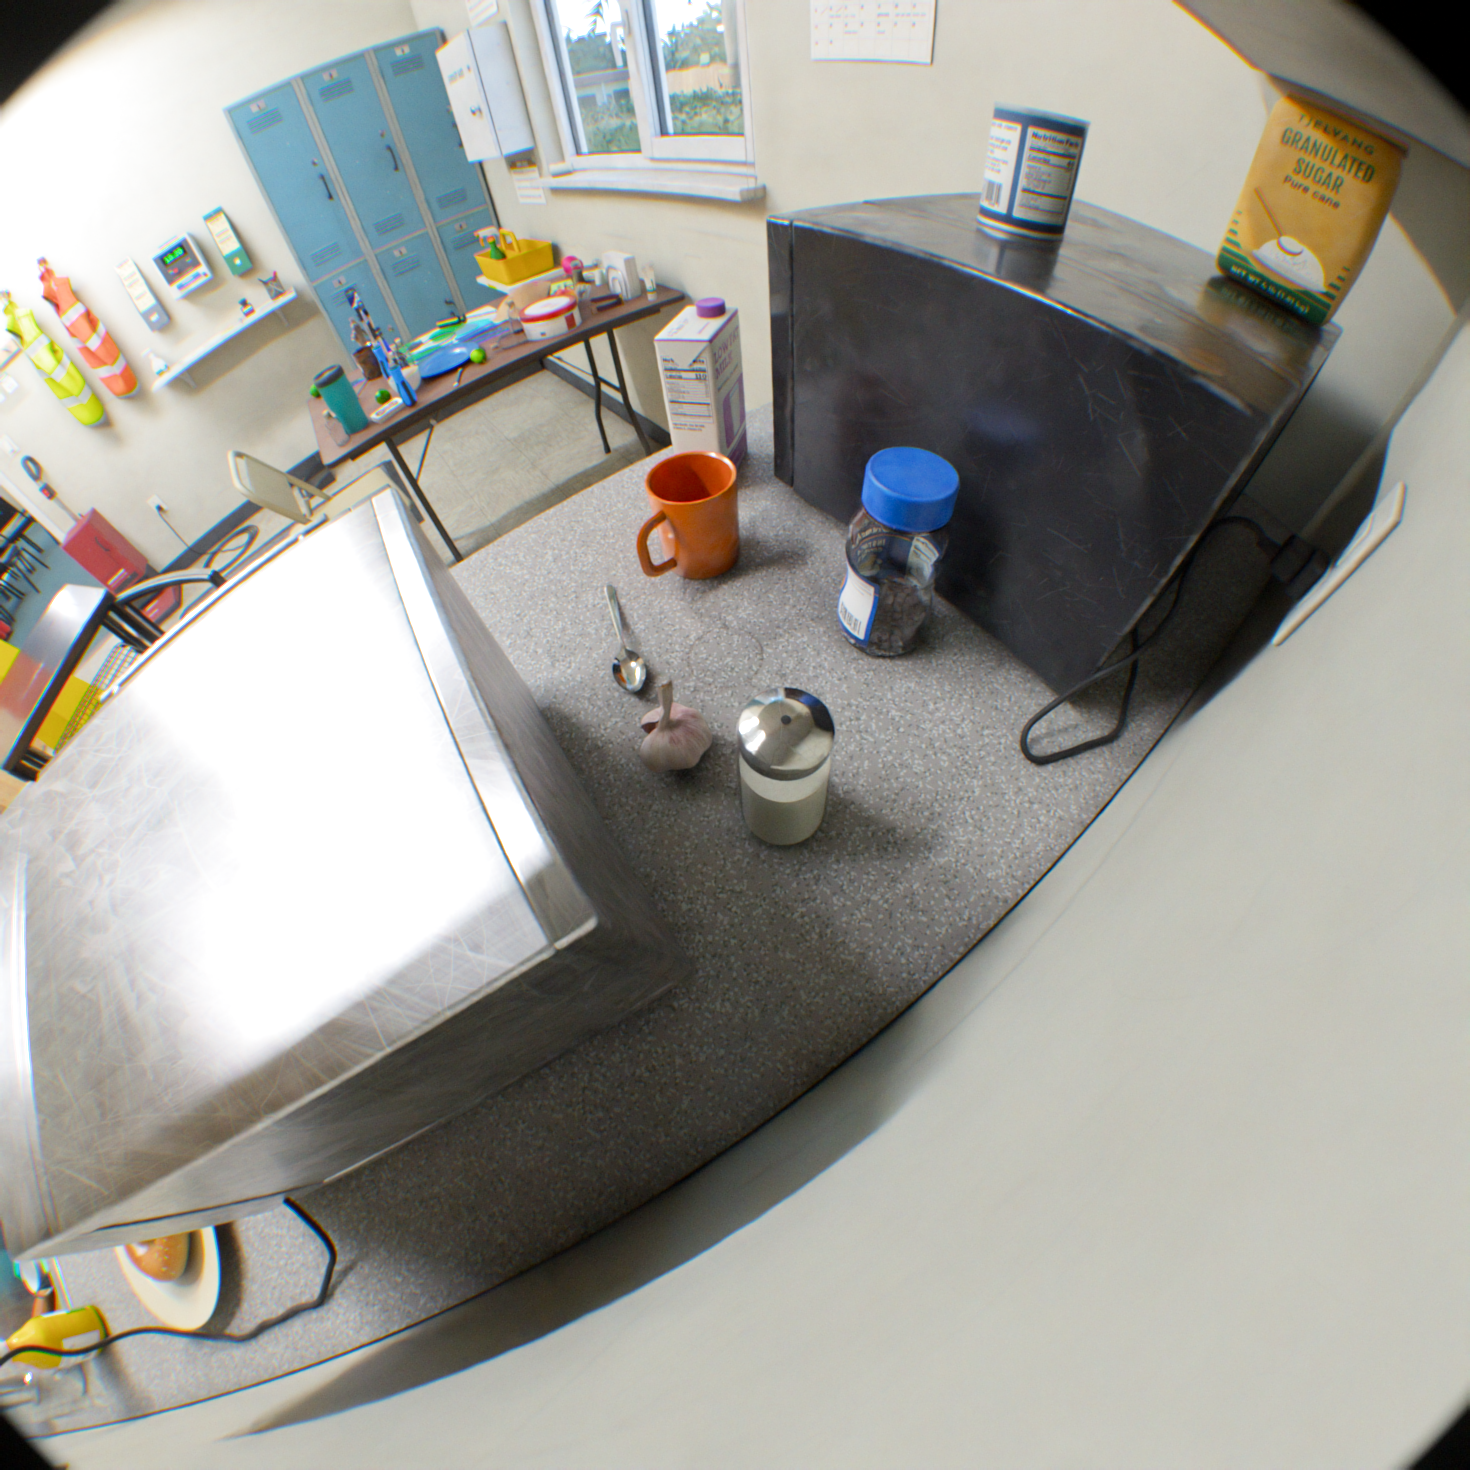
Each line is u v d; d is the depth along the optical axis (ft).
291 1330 0.775
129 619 2.523
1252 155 0.848
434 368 3.963
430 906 0.519
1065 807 1.293
